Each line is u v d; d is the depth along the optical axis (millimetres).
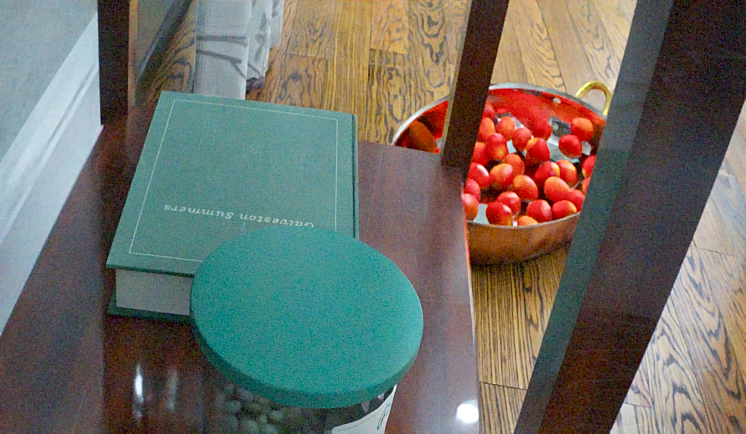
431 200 660
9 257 703
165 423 482
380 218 636
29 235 747
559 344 308
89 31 872
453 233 633
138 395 494
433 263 606
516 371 795
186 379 507
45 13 740
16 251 719
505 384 782
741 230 1017
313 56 1187
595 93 1219
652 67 236
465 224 646
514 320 845
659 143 248
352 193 591
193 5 1269
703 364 832
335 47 1214
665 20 227
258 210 566
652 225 265
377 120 1081
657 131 246
